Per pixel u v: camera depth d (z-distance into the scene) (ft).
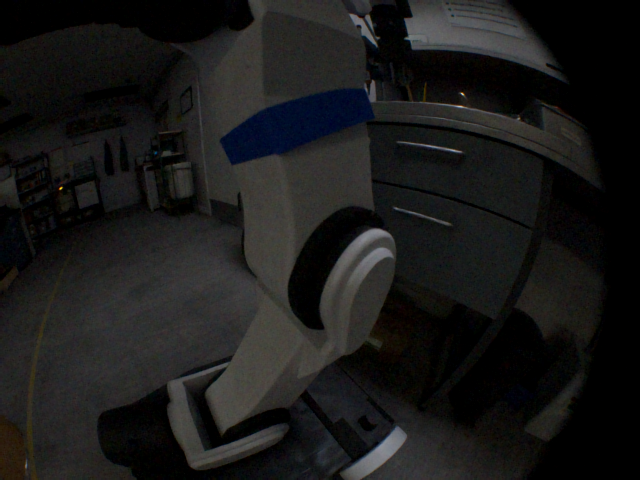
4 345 1.934
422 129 0.894
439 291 1.118
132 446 0.691
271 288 0.747
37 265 5.588
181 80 7.380
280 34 0.260
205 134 7.141
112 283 4.333
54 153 9.107
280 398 0.954
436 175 0.940
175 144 10.144
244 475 0.899
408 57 0.789
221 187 7.403
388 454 0.788
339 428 1.117
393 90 2.075
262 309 1.033
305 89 0.386
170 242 6.421
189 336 2.922
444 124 0.737
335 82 0.392
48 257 6.252
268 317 0.980
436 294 2.585
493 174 0.593
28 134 7.030
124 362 2.385
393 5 0.497
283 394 0.944
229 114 0.547
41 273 4.940
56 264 5.538
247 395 0.930
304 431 1.203
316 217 0.556
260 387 0.876
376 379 1.965
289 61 0.318
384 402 1.658
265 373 0.881
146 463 0.674
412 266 1.279
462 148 0.718
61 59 3.225
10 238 4.572
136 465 0.649
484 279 0.792
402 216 1.249
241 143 0.549
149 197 10.383
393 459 1.012
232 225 7.448
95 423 1.432
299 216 0.529
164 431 0.806
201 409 1.430
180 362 2.478
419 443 1.042
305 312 0.626
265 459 1.017
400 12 0.513
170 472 0.835
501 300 0.675
